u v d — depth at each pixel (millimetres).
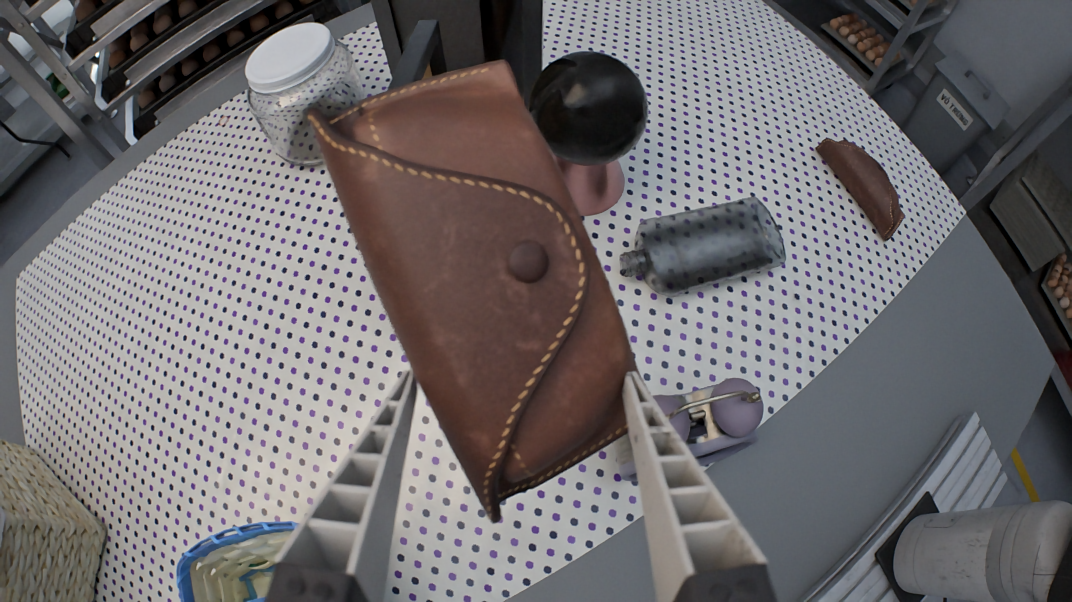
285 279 547
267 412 490
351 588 90
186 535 433
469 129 148
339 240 564
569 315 152
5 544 254
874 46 1495
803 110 653
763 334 525
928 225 586
